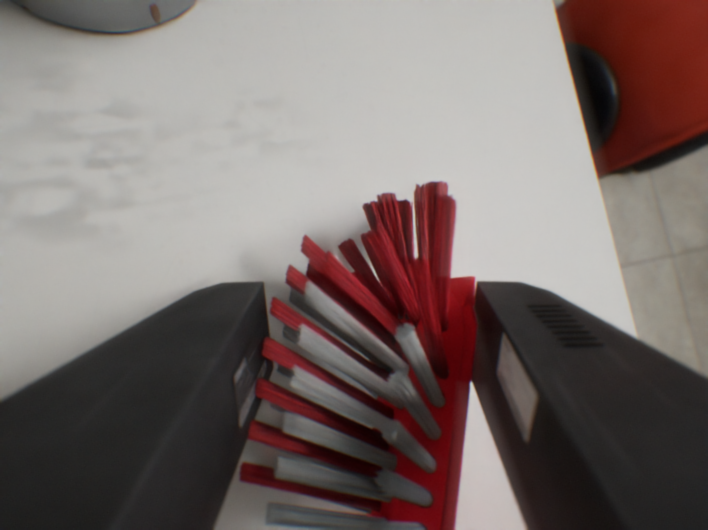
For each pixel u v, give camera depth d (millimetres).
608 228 153
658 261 1142
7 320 98
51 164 105
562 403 56
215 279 112
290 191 121
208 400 64
